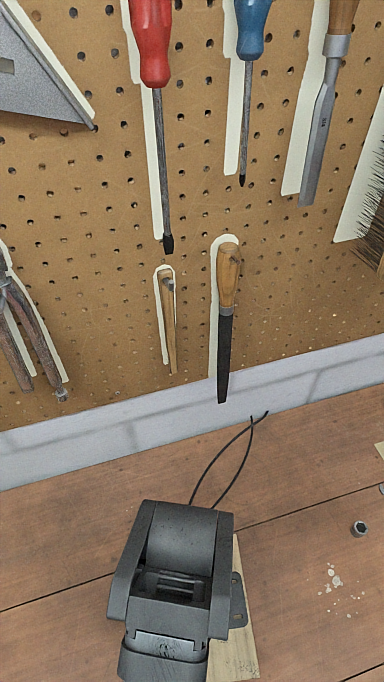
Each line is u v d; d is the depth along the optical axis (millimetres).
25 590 685
